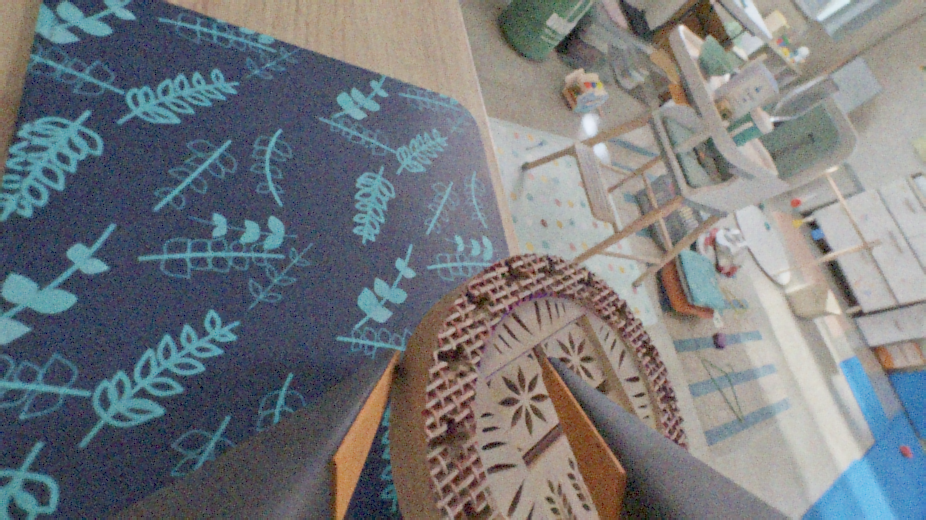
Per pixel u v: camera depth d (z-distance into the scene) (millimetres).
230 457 61
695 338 2049
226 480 55
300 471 59
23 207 134
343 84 233
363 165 220
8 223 130
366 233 205
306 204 192
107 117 158
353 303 187
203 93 184
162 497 51
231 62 198
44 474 115
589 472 79
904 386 3827
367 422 84
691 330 2056
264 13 226
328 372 169
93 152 151
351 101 232
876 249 3712
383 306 195
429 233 228
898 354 3845
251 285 165
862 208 3798
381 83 252
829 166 1259
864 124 4215
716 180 1411
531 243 1594
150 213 154
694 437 1733
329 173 206
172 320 145
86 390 126
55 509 113
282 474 58
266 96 202
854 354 3565
